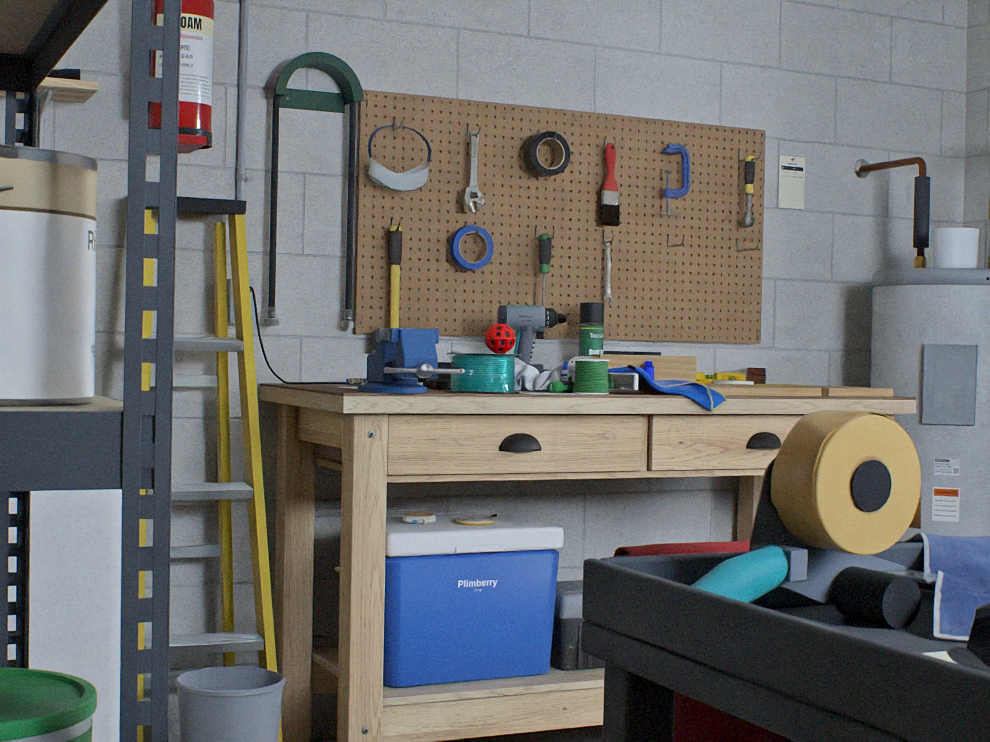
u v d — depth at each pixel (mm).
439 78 3745
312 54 3518
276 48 3562
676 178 4021
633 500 4021
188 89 3304
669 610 935
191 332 3494
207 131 3344
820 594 1067
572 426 3254
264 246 3564
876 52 4331
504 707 3215
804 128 4228
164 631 1066
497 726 3209
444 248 3737
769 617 836
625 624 986
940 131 4442
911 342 3894
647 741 1012
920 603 1042
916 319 3884
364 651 3053
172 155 1059
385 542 3068
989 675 680
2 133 3298
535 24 3855
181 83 3299
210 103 3360
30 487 1025
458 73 3766
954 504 3835
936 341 3851
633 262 3971
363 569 3047
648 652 958
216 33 3498
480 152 3771
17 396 1072
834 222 4282
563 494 3929
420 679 3203
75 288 1112
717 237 4082
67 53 3353
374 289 3660
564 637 3383
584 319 3783
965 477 3830
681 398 3320
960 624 1002
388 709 3100
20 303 1072
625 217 3957
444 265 3738
